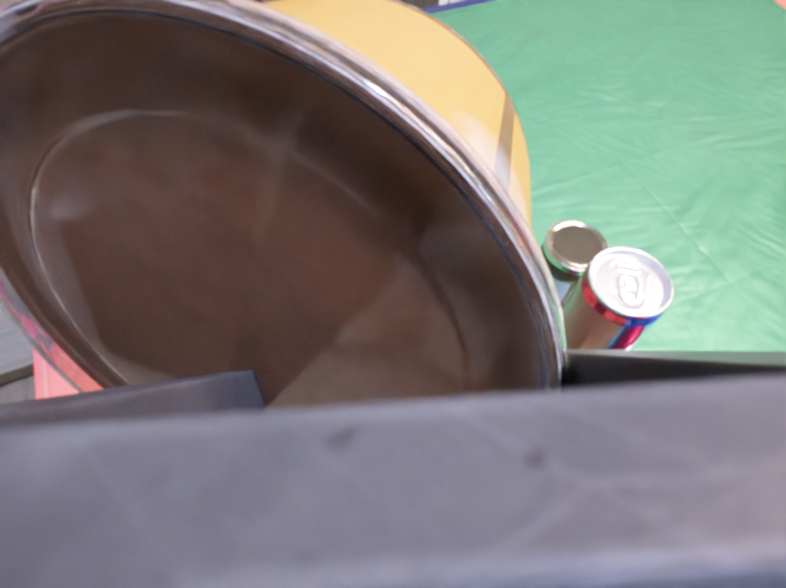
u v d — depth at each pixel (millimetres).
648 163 610
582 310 353
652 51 732
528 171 136
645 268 351
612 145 625
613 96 675
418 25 117
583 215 563
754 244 551
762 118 662
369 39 93
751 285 522
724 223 565
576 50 726
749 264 536
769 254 544
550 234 455
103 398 58
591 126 642
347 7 108
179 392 77
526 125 638
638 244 545
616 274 348
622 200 577
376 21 105
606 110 659
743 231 560
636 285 344
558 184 587
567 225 463
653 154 619
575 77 693
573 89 680
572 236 456
